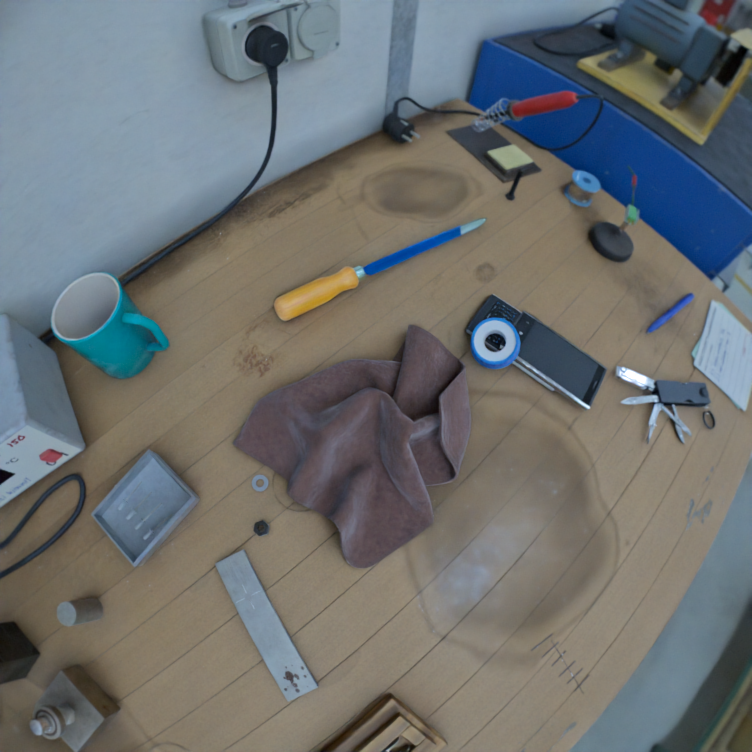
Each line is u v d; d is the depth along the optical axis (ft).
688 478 1.218
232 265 1.544
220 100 1.307
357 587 1.068
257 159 1.658
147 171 1.318
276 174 1.807
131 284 1.495
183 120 1.266
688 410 1.338
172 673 0.921
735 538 3.689
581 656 0.971
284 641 0.977
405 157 1.879
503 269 1.585
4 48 0.647
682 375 1.406
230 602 1.030
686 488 1.202
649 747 2.663
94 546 1.064
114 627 0.962
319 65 1.470
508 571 1.095
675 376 1.402
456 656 0.984
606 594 1.054
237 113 1.404
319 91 1.584
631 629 0.999
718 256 1.644
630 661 0.952
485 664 0.972
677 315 1.538
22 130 0.864
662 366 1.420
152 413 1.268
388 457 1.143
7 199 0.973
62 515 1.095
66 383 1.298
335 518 1.059
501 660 0.977
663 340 1.475
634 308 1.537
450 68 2.000
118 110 1.061
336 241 1.610
